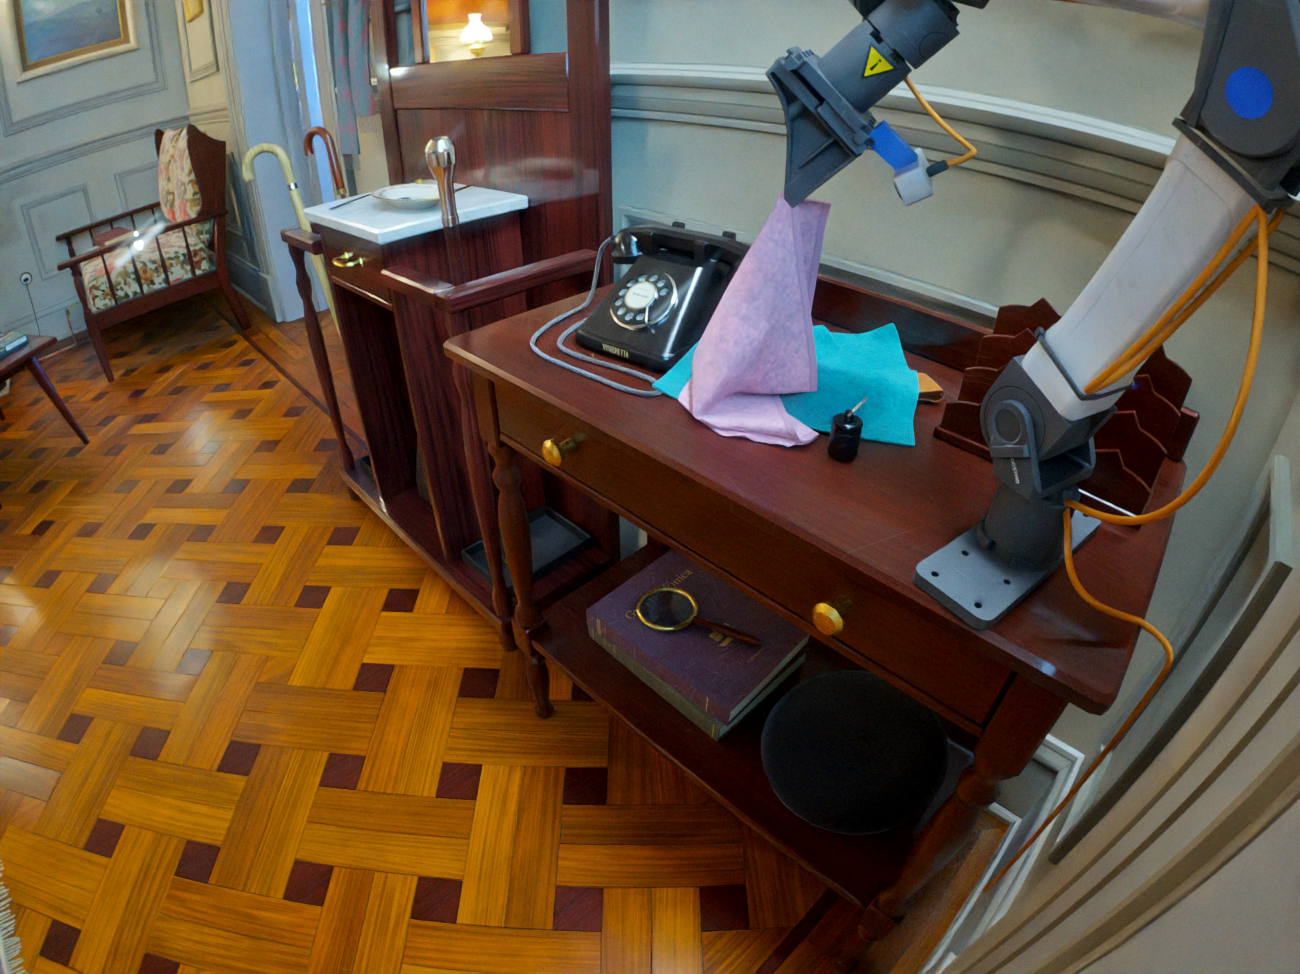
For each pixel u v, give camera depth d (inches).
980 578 17.97
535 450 32.48
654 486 26.81
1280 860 7.44
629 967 34.43
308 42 96.64
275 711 48.86
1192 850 10.60
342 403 90.78
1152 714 23.82
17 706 45.86
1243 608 15.93
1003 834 39.97
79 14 94.34
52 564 61.89
